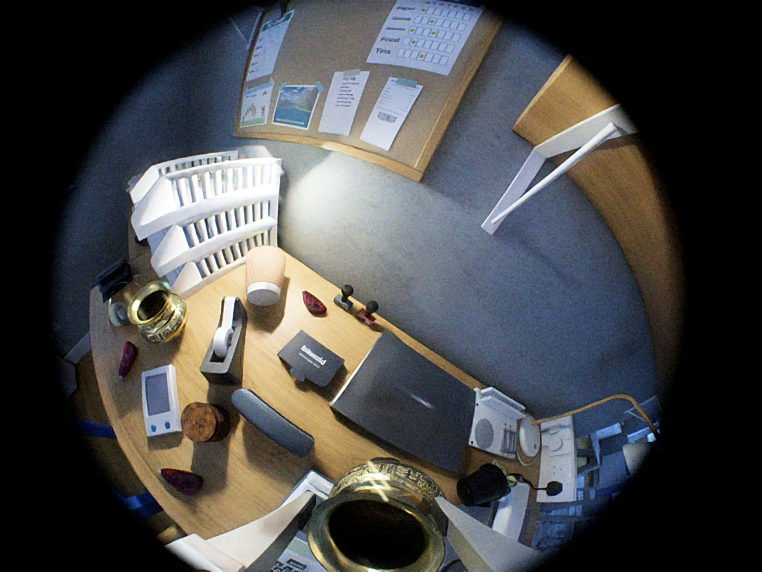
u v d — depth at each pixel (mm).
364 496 66
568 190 115
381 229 324
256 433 186
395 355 352
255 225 352
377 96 157
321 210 361
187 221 191
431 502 67
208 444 138
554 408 315
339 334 366
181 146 406
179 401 153
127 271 188
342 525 75
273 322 326
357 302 446
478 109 120
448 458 223
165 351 184
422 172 212
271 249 330
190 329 236
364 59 109
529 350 290
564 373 252
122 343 127
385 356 343
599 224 101
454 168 197
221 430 148
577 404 251
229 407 193
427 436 248
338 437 228
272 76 153
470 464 232
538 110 51
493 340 332
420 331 432
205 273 290
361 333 387
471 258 268
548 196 141
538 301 232
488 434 275
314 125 226
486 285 279
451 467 210
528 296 240
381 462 110
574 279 170
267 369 262
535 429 302
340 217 350
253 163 237
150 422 93
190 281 259
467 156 176
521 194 162
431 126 163
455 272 299
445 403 306
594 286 146
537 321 250
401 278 369
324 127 222
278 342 304
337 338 358
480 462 237
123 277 177
